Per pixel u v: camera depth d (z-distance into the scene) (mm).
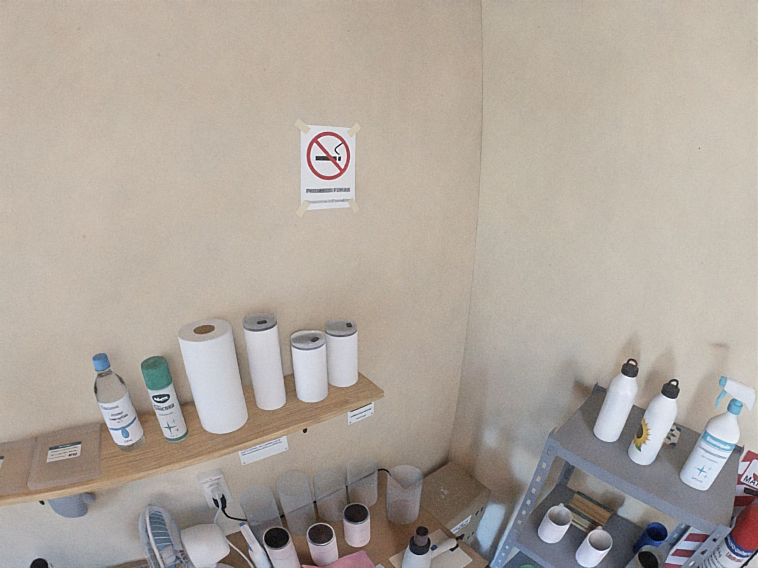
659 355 729
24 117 364
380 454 1195
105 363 492
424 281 1096
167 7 467
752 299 508
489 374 1246
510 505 1221
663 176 658
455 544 850
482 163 1117
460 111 1009
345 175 831
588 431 715
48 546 479
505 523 1251
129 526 650
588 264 879
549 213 954
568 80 800
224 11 540
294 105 705
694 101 539
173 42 505
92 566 570
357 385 840
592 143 797
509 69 942
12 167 375
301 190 772
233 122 636
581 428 730
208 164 631
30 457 417
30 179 407
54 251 471
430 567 794
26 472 378
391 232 966
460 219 1128
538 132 924
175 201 609
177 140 578
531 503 755
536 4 792
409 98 883
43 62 351
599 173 801
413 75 869
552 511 828
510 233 1081
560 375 998
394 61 821
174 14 482
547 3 763
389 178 915
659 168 662
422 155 962
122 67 461
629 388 626
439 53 900
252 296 766
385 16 763
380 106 837
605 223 816
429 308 1142
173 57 516
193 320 691
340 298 918
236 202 690
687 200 619
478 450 1342
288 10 619
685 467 497
